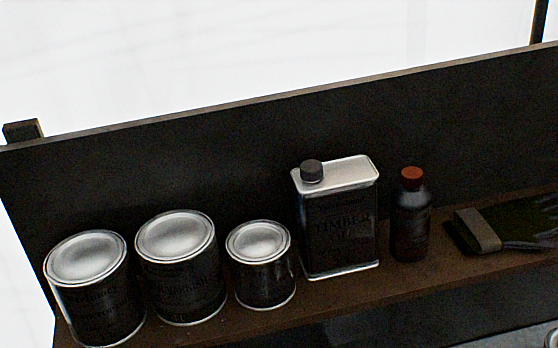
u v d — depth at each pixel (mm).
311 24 1198
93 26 1105
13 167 803
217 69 1205
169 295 822
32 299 1424
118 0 1091
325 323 1116
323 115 864
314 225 842
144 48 1148
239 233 867
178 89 1210
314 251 870
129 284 820
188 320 850
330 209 832
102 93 1181
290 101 840
